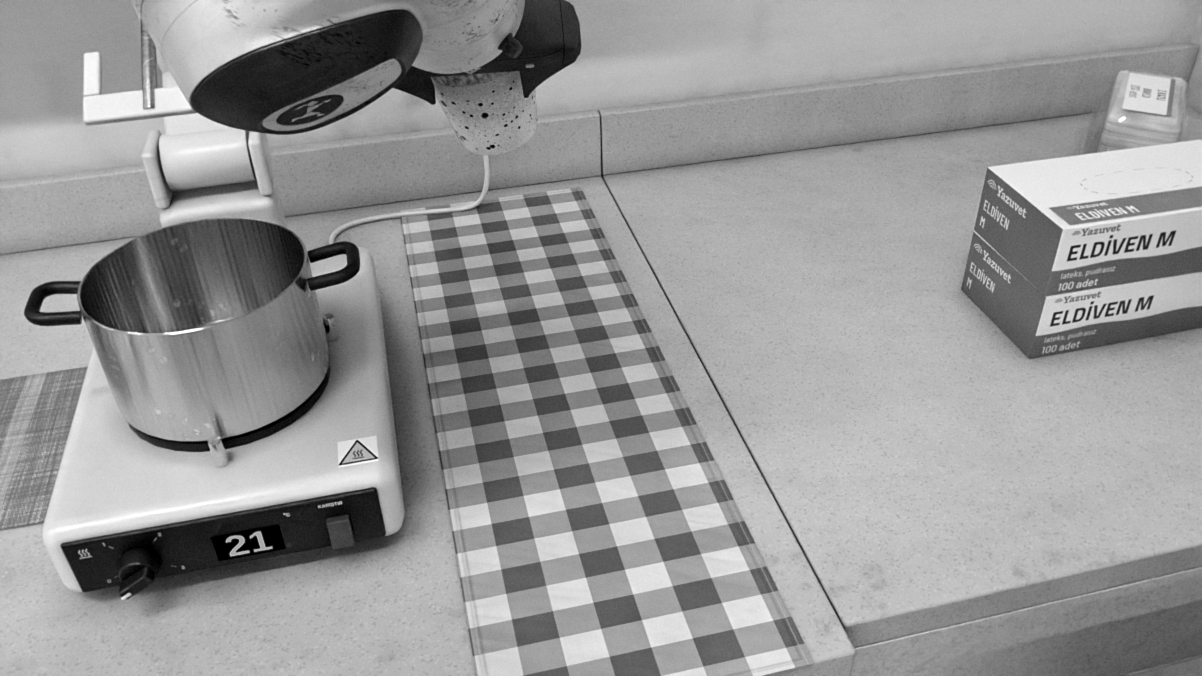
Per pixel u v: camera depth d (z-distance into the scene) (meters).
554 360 0.934
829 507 0.777
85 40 1.028
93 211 1.111
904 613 0.696
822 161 1.261
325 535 0.721
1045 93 1.329
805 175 1.231
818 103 1.255
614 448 0.834
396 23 0.449
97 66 0.678
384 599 0.712
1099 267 0.879
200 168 0.844
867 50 1.251
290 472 0.711
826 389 0.894
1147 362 0.916
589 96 1.197
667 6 1.157
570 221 1.146
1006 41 1.292
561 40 0.633
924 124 1.310
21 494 0.802
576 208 1.171
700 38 1.189
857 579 0.718
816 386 0.897
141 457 0.726
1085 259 0.870
